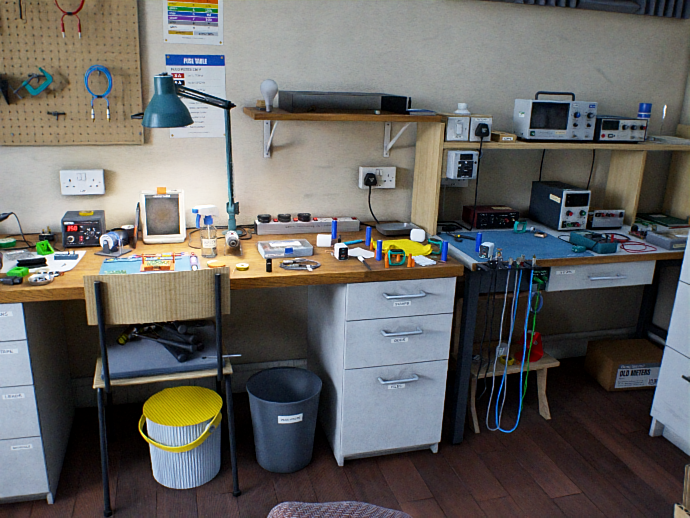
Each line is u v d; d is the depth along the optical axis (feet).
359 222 7.906
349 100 7.910
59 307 7.347
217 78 7.392
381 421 7.045
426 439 7.299
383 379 6.879
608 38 8.626
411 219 8.499
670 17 8.759
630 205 8.745
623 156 8.828
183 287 5.721
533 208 8.807
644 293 9.978
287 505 2.148
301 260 6.622
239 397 8.569
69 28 6.740
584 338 10.101
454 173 7.490
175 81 7.275
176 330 6.304
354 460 7.275
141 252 6.737
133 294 5.602
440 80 8.153
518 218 8.326
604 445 7.709
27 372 5.784
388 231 7.638
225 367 6.303
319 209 8.245
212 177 7.739
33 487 6.150
